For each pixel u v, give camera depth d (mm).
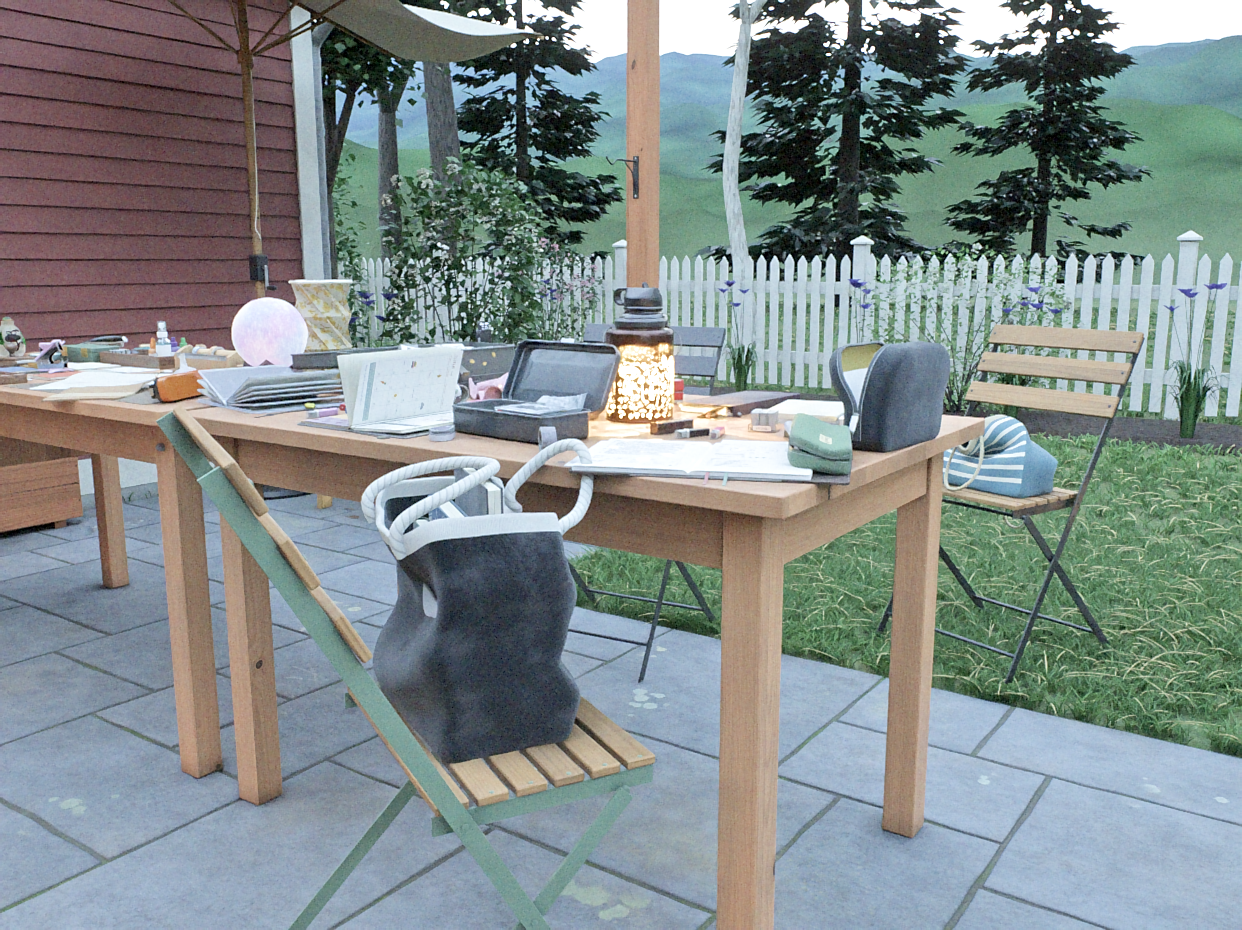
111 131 4366
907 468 1692
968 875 1778
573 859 1182
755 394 1989
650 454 1417
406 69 7629
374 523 4189
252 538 956
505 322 5040
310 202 5186
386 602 3216
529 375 1747
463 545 1171
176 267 4670
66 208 4260
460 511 1316
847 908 1689
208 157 4736
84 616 3090
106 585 3366
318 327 2306
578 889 1741
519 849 1860
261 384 1930
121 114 4399
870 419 1475
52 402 2117
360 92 7860
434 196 5069
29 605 3204
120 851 1856
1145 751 2228
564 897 1720
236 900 1712
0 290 4089
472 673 1193
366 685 1029
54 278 4245
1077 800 2027
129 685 2584
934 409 1559
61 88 4190
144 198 4515
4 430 2372
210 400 2034
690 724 2363
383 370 1685
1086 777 2118
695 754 2218
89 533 4039
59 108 4194
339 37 7282
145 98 4472
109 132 4369
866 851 1851
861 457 1450
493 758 1209
